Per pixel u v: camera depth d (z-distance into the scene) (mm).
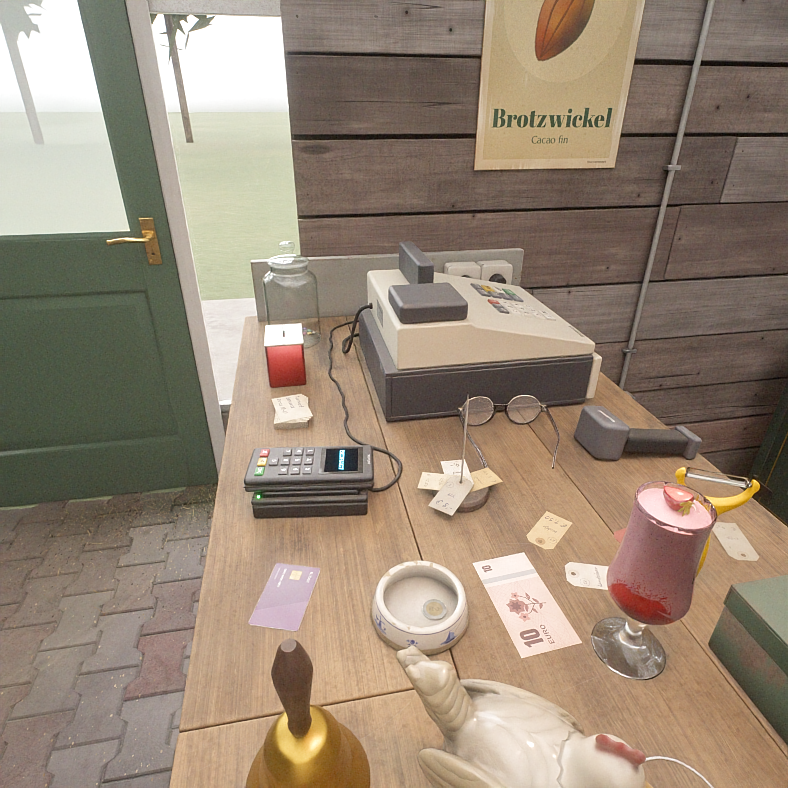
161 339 1878
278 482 678
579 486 754
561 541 659
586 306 1627
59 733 1335
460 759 374
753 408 1973
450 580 570
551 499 729
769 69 1395
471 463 802
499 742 373
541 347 888
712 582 602
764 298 1741
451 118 1304
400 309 821
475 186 1392
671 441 796
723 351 1814
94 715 1375
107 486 2117
